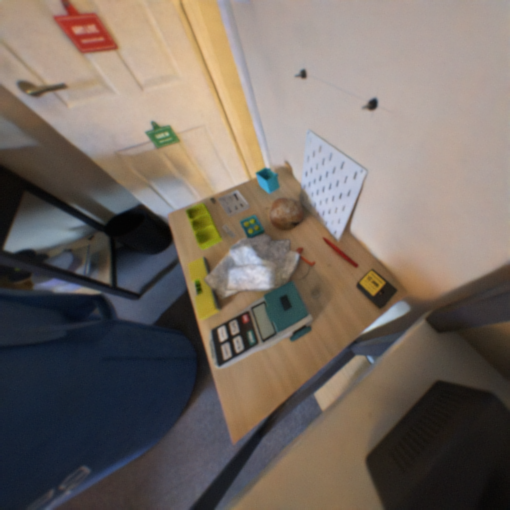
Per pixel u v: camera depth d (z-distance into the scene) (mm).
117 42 762
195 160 1231
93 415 527
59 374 460
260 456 825
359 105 258
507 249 194
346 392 263
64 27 671
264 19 337
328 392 802
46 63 700
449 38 152
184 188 1307
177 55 879
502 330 247
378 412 243
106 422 562
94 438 535
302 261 430
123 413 611
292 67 339
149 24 779
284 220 452
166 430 847
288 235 475
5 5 594
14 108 827
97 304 602
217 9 963
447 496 139
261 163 1731
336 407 247
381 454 199
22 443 391
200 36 898
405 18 169
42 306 520
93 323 529
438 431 174
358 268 417
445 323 267
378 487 166
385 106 227
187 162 1207
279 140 564
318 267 420
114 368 602
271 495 206
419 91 189
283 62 354
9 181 888
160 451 840
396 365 271
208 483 784
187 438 862
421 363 272
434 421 188
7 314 432
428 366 270
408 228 297
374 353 559
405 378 262
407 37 175
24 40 648
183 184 1285
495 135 158
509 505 136
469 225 214
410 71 187
